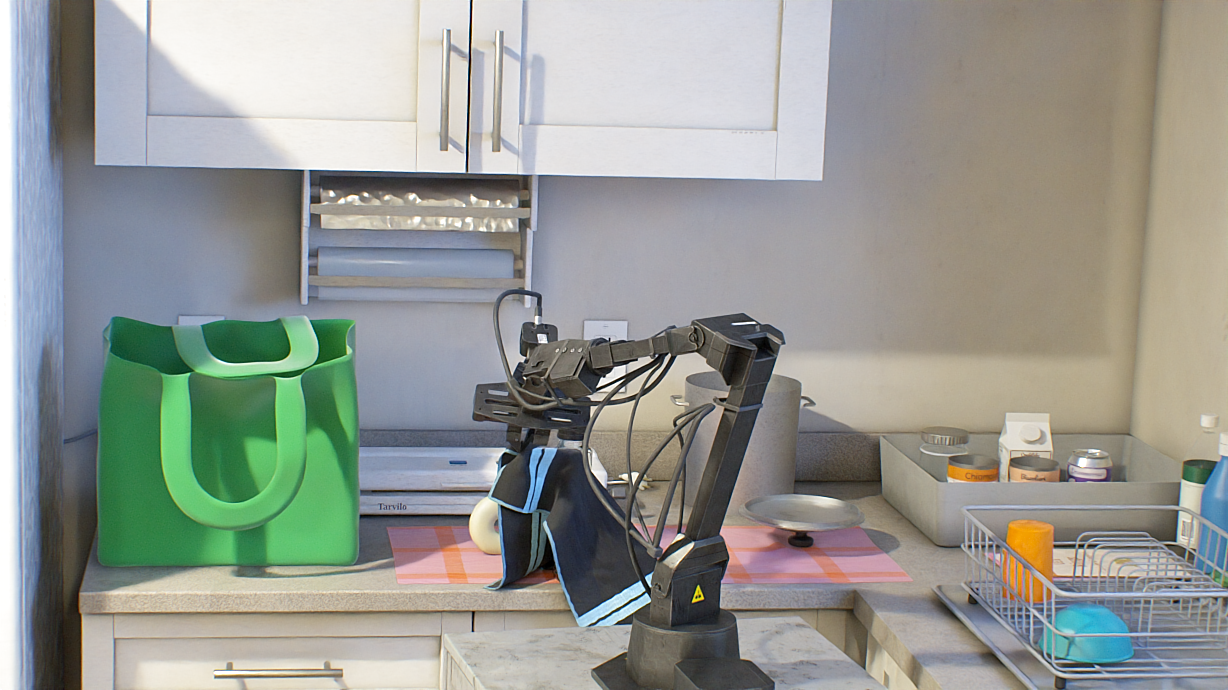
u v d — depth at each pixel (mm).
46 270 3268
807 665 2910
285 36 3260
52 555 3416
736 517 3559
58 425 3496
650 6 3325
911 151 3749
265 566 3198
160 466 3166
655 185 3700
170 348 3288
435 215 3531
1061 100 3769
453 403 3717
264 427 3183
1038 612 3020
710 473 2732
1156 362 3774
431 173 3640
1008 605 2947
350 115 3292
